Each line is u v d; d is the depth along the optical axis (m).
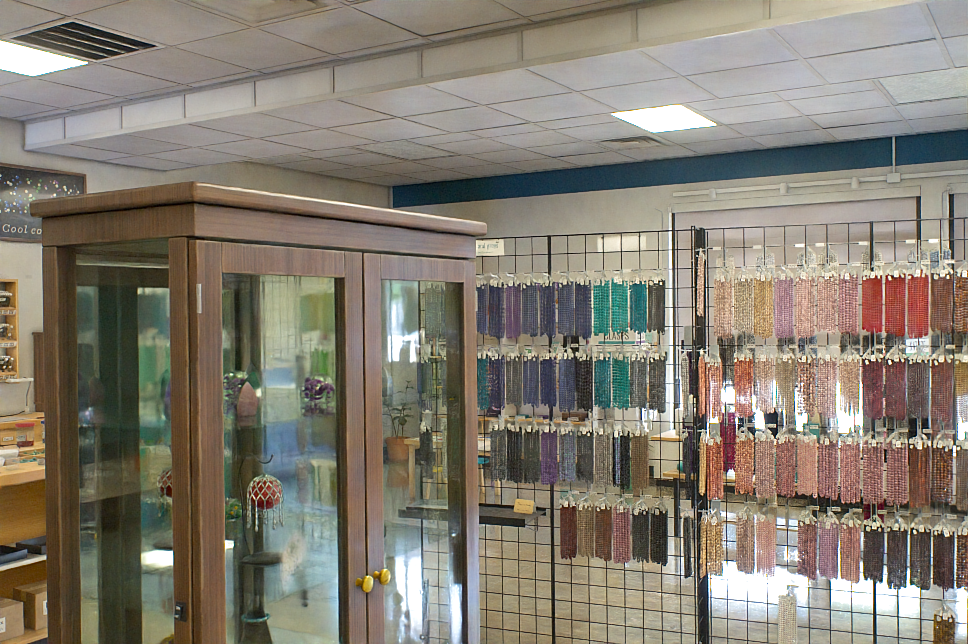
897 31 4.248
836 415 3.491
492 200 10.047
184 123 6.075
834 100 6.578
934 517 7.210
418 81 5.116
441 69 5.047
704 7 4.295
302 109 5.704
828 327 3.502
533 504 3.908
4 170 6.828
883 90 6.295
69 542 1.612
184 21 4.647
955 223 7.795
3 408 6.828
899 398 3.409
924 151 7.863
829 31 4.231
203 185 1.406
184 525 1.436
